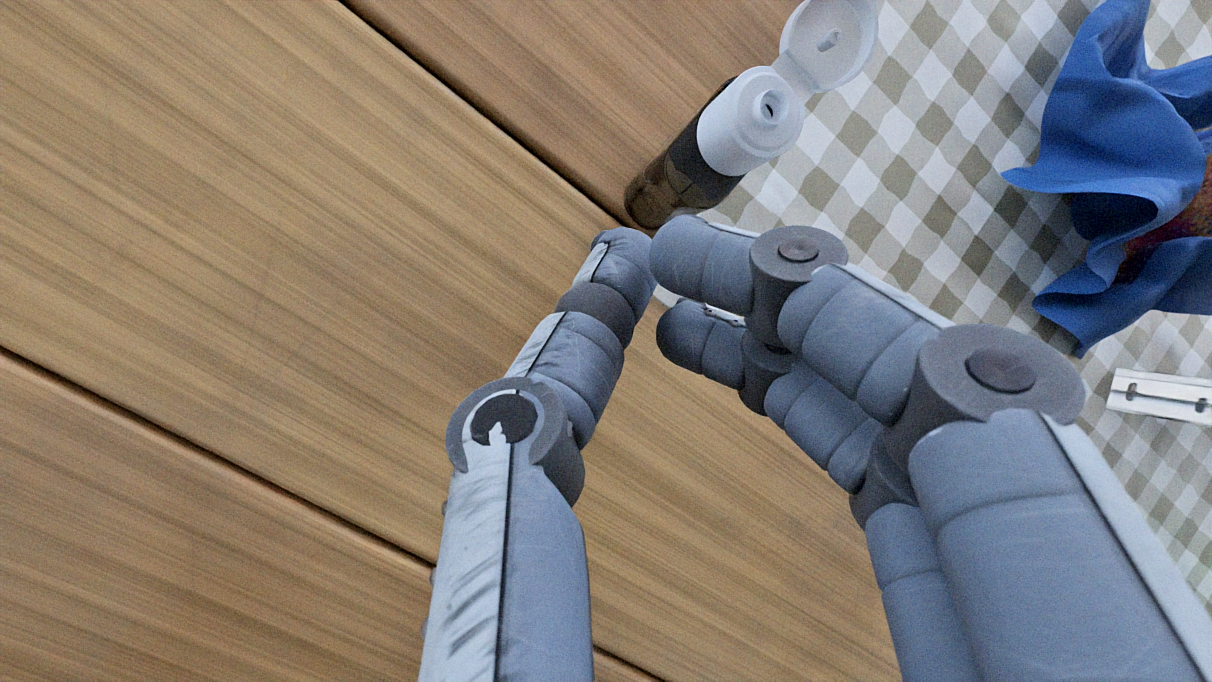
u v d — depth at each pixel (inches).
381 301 7.06
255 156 6.50
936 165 8.86
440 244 7.15
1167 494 11.33
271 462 6.99
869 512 3.26
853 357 2.74
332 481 7.20
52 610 6.59
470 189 7.16
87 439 6.45
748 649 9.23
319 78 6.56
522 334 7.58
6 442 6.26
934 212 8.97
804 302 2.98
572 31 7.21
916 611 2.59
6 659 6.54
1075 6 9.13
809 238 3.28
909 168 8.74
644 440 8.25
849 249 8.66
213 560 6.97
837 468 3.35
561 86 7.27
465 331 7.38
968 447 2.16
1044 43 9.08
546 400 3.11
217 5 6.21
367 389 7.16
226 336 6.67
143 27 6.07
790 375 3.66
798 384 3.59
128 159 6.20
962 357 2.42
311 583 7.31
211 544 6.94
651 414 8.22
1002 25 8.82
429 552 7.65
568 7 7.16
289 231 6.69
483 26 6.94
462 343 7.39
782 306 3.19
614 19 7.33
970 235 9.21
